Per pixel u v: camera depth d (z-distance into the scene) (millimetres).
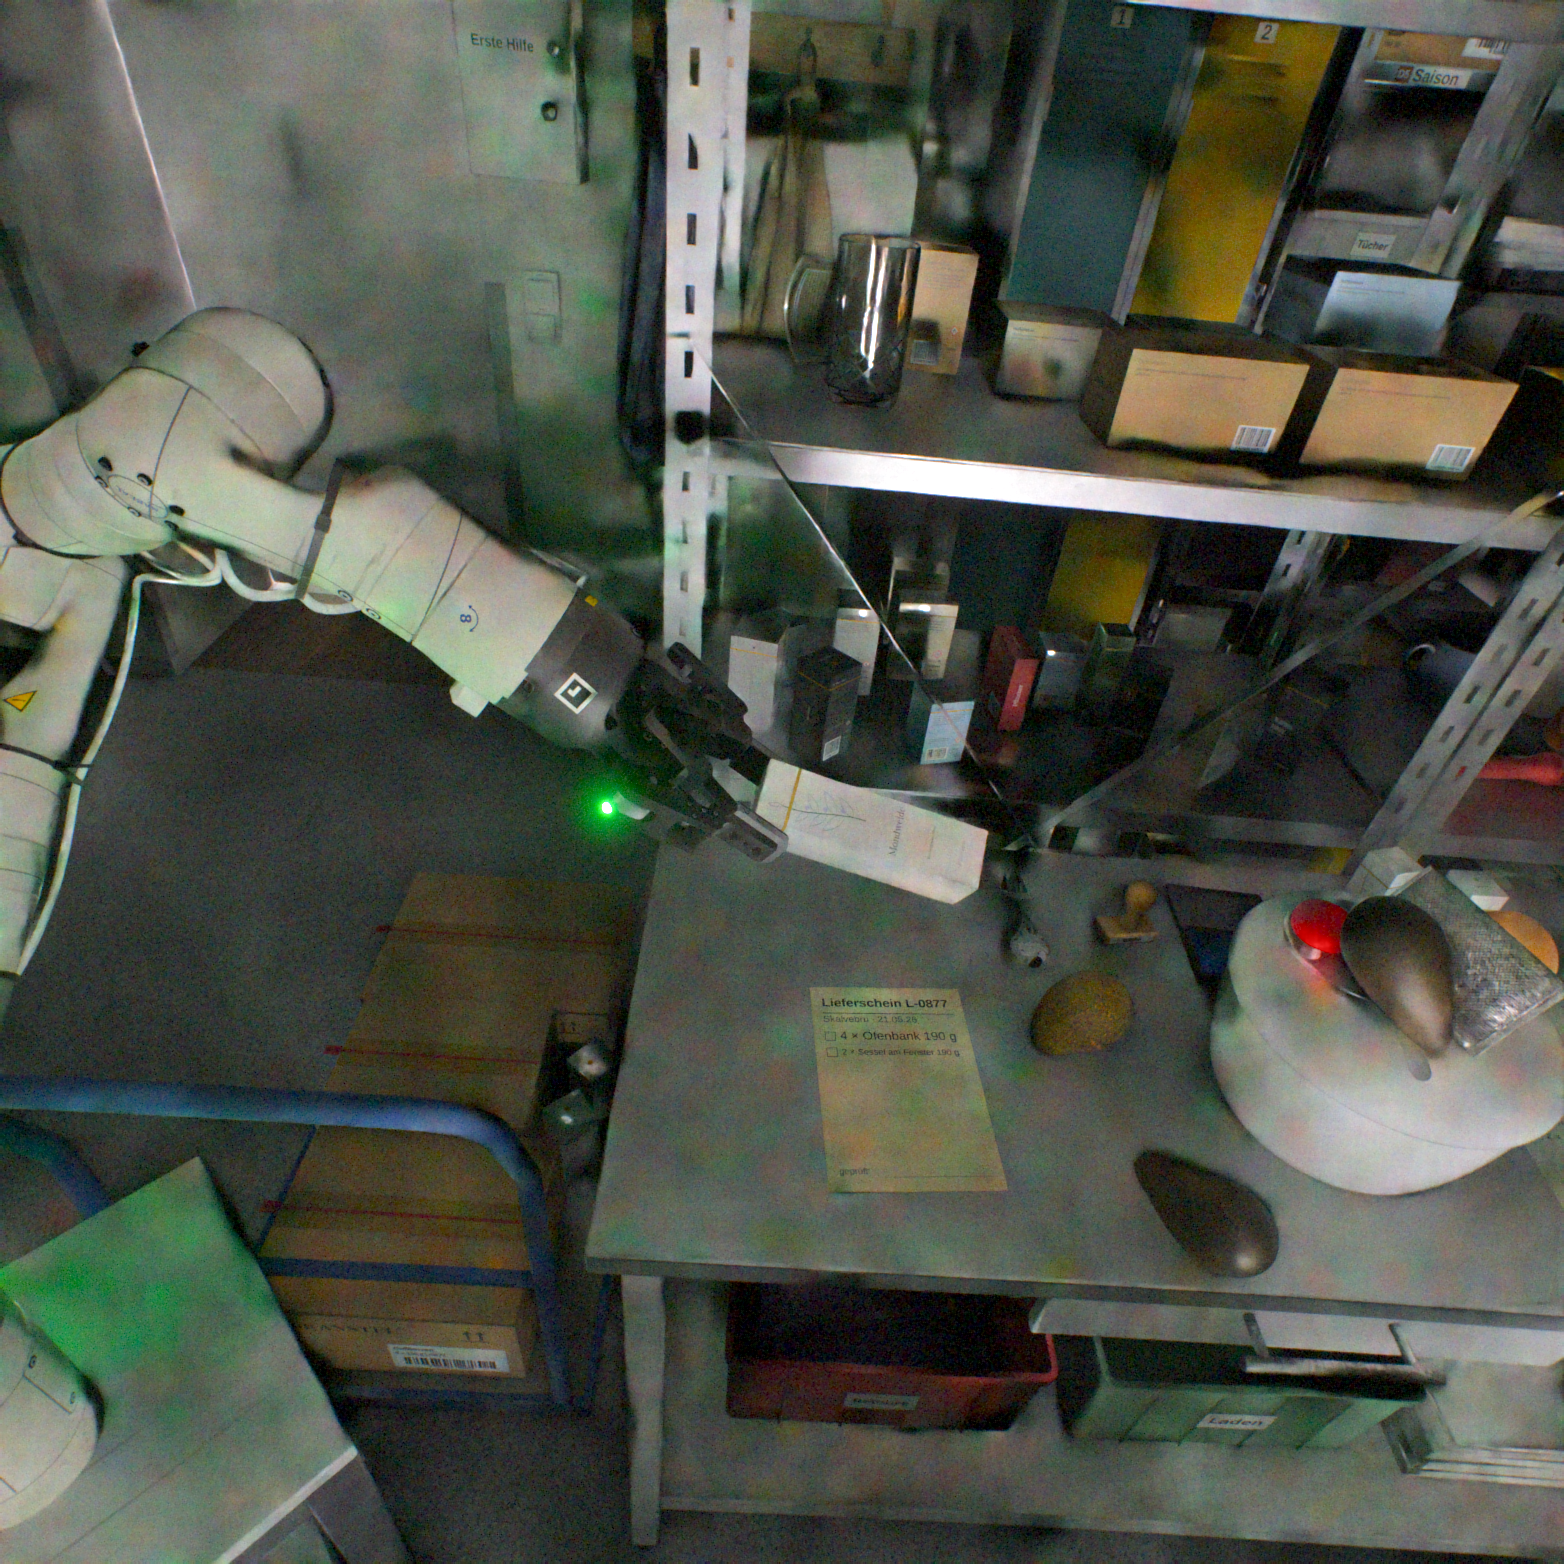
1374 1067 670
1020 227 2101
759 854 508
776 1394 1147
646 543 2512
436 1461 1318
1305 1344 825
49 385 2286
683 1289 1326
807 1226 714
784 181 1896
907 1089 818
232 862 2207
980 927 986
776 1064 828
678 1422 1197
